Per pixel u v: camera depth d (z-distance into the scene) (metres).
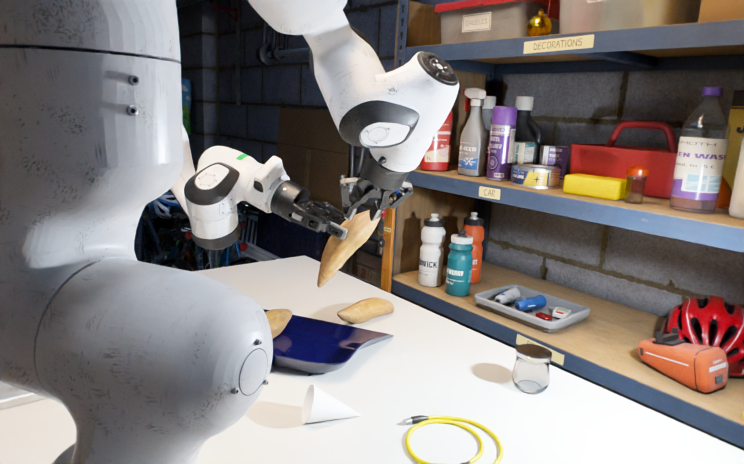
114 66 0.315
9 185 0.325
